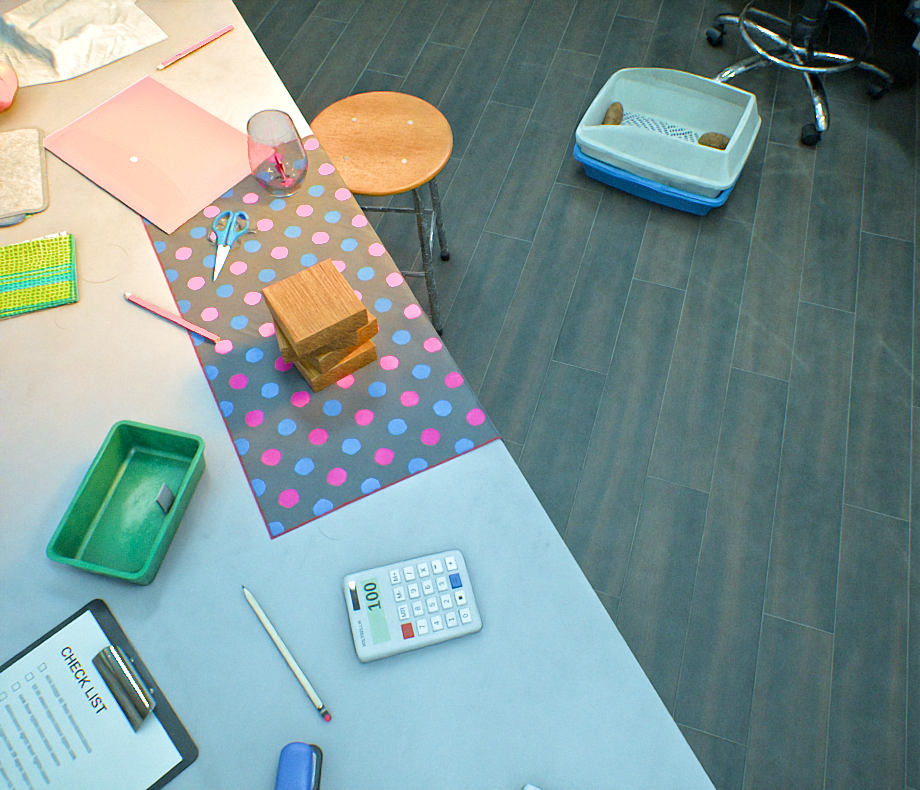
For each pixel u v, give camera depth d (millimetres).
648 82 2514
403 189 1741
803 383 2092
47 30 1555
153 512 1018
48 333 1175
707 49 2855
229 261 1250
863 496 1918
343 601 961
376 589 950
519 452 1980
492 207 2433
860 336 2174
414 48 2855
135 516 1015
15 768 858
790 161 2545
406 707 896
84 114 1437
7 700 895
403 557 991
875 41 2883
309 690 899
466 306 2227
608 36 2895
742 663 1707
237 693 904
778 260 2321
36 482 1045
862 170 2523
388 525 1014
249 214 1304
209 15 1599
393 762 866
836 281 2278
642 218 2409
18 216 1293
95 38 1543
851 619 1759
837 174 2513
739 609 1770
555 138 2601
